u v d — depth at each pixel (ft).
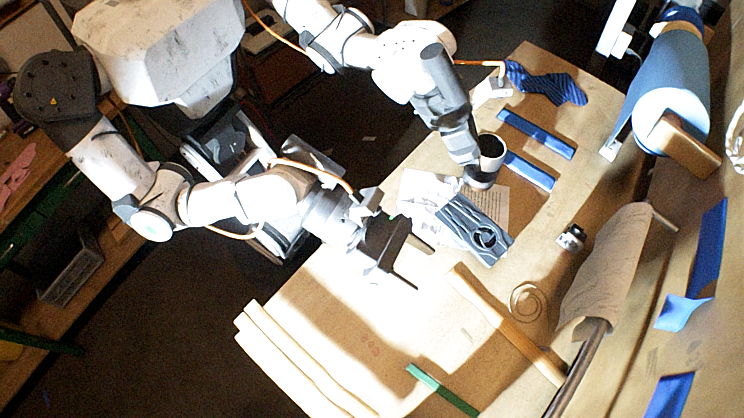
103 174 1.333
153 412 3.888
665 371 0.772
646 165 2.433
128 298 4.815
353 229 1.549
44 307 3.992
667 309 0.836
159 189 1.604
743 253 0.695
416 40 1.395
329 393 1.689
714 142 1.207
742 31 1.237
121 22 1.100
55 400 3.741
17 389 3.233
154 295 4.865
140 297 4.835
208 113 1.940
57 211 4.536
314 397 1.605
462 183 2.358
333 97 7.030
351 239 1.622
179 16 1.281
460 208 2.158
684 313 0.798
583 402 1.124
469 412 1.604
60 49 3.351
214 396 4.105
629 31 2.993
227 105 2.214
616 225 1.366
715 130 1.241
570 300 1.385
